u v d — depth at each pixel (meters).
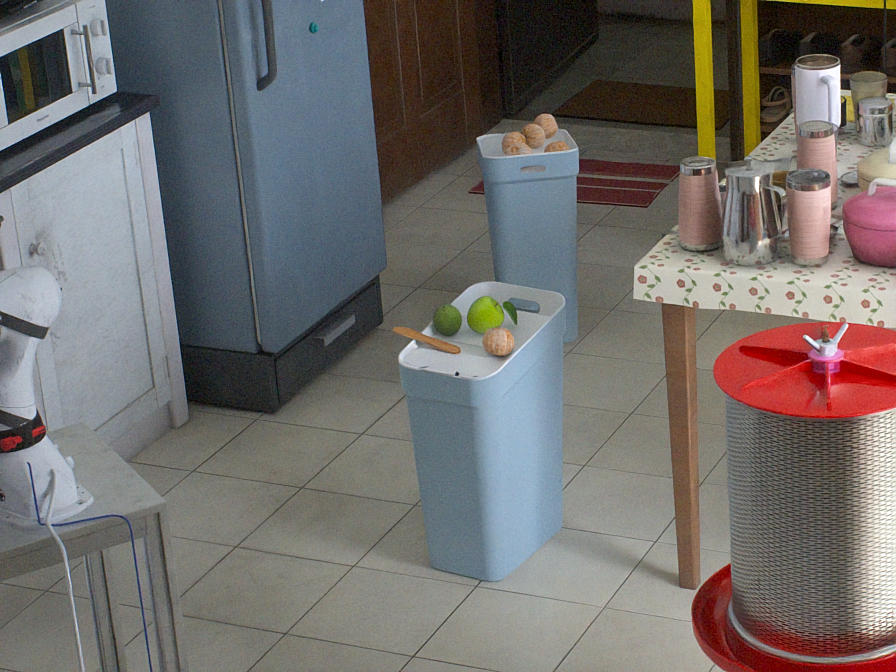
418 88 7.337
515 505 5.001
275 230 5.686
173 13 5.500
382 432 5.730
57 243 5.266
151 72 5.587
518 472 4.985
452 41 7.500
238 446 5.692
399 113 7.243
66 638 4.869
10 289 3.771
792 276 4.552
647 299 4.660
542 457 5.071
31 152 5.157
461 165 7.574
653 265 4.639
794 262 4.610
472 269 6.717
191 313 5.812
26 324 3.786
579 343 6.187
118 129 5.432
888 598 3.960
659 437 5.637
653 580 4.990
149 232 5.601
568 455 5.567
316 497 5.420
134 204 5.525
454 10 7.500
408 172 7.323
